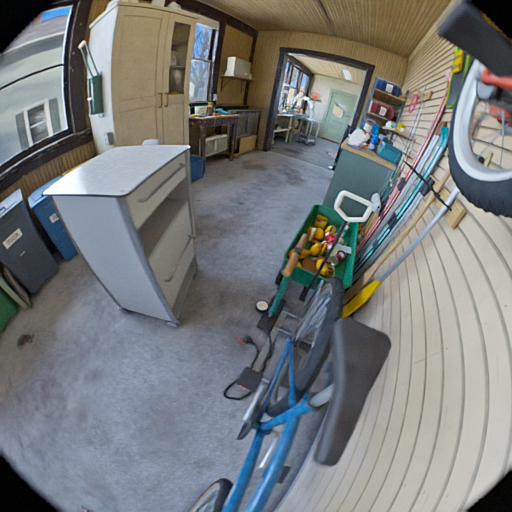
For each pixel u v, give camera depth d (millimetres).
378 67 1714
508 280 198
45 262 878
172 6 577
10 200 517
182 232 881
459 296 371
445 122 580
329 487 306
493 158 269
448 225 531
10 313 571
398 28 718
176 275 885
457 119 195
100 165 507
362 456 338
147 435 551
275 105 2952
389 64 1583
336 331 277
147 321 993
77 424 426
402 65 1479
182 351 920
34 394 383
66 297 925
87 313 909
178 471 452
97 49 498
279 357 985
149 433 562
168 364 851
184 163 725
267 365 944
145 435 548
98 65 609
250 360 952
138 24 485
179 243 866
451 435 144
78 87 718
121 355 809
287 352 716
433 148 749
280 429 698
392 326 688
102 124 996
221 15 1218
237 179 2459
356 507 152
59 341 708
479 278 308
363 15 767
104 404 585
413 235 823
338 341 263
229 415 725
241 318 1126
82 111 916
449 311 394
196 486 408
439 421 208
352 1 573
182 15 655
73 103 782
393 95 1483
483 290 280
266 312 1164
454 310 375
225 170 2639
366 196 1607
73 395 535
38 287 842
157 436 564
